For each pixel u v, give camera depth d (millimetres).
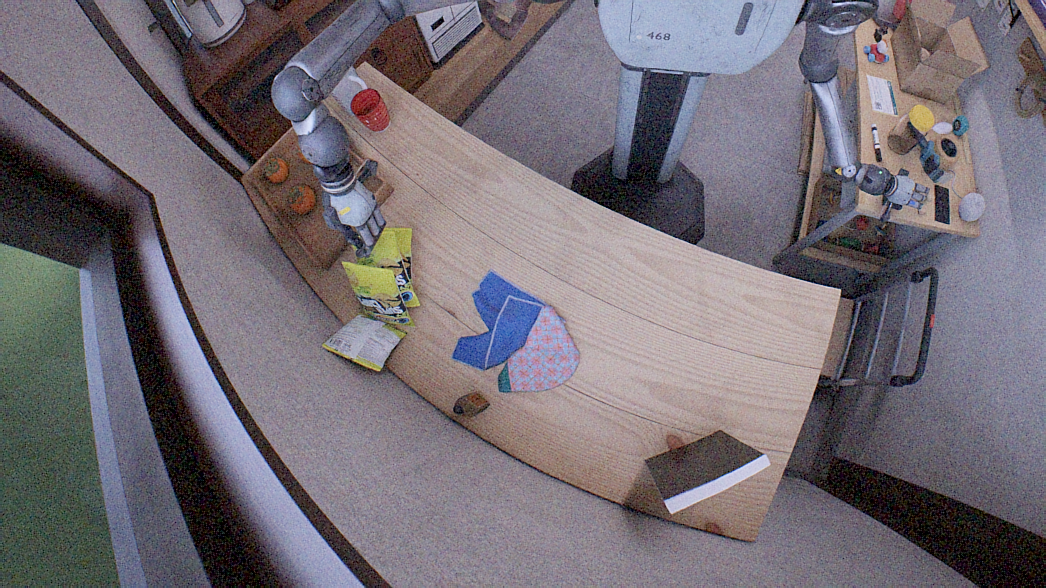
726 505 199
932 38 1143
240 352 147
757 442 294
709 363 441
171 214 224
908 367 500
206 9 699
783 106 1856
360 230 423
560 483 251
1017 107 596
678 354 460
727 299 540
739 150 1655
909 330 615
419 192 699
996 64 806
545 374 427
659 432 337
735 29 507
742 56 549
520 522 132
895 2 1304
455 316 499
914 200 721
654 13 507
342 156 410
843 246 1016
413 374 388
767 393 374
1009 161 589
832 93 738
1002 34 808
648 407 379
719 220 1379
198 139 511
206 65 696
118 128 208
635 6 503
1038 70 567
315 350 275
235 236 367
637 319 519
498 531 108
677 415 362
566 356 458
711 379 414
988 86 820
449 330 475
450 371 409
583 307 537
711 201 1453
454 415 338
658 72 874
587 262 610
